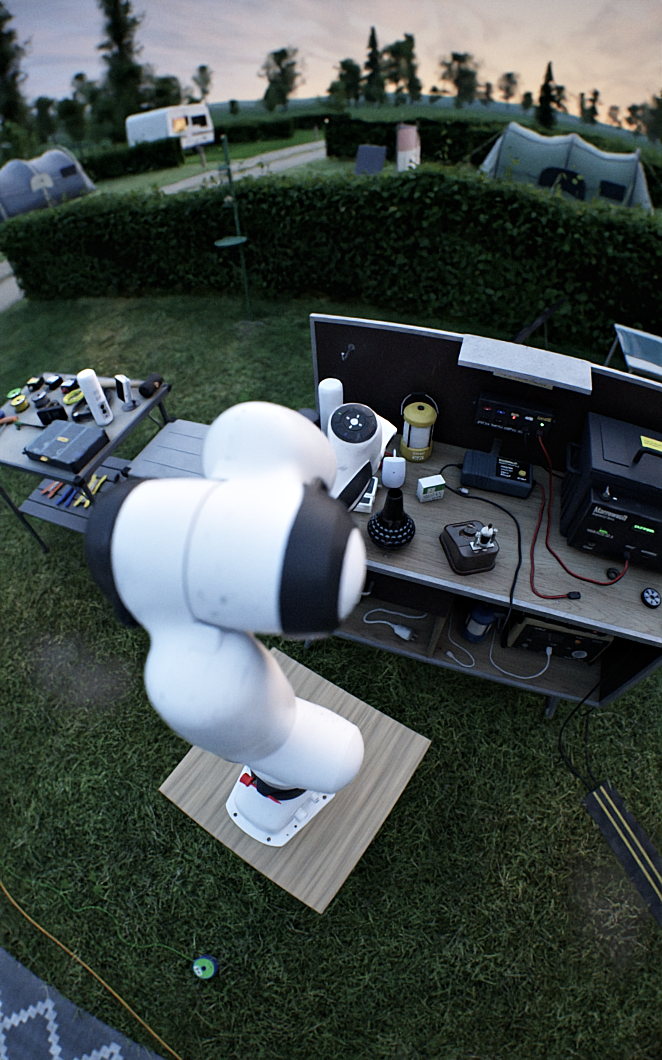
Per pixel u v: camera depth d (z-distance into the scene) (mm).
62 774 1404
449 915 1083
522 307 2844
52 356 3418
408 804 1310
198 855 1240
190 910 1128
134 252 3550
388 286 3130
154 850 1241
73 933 1058
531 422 1034
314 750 499
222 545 287
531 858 1146
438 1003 913
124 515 308
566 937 981
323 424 1188
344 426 638
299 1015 919
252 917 1117
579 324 2775
